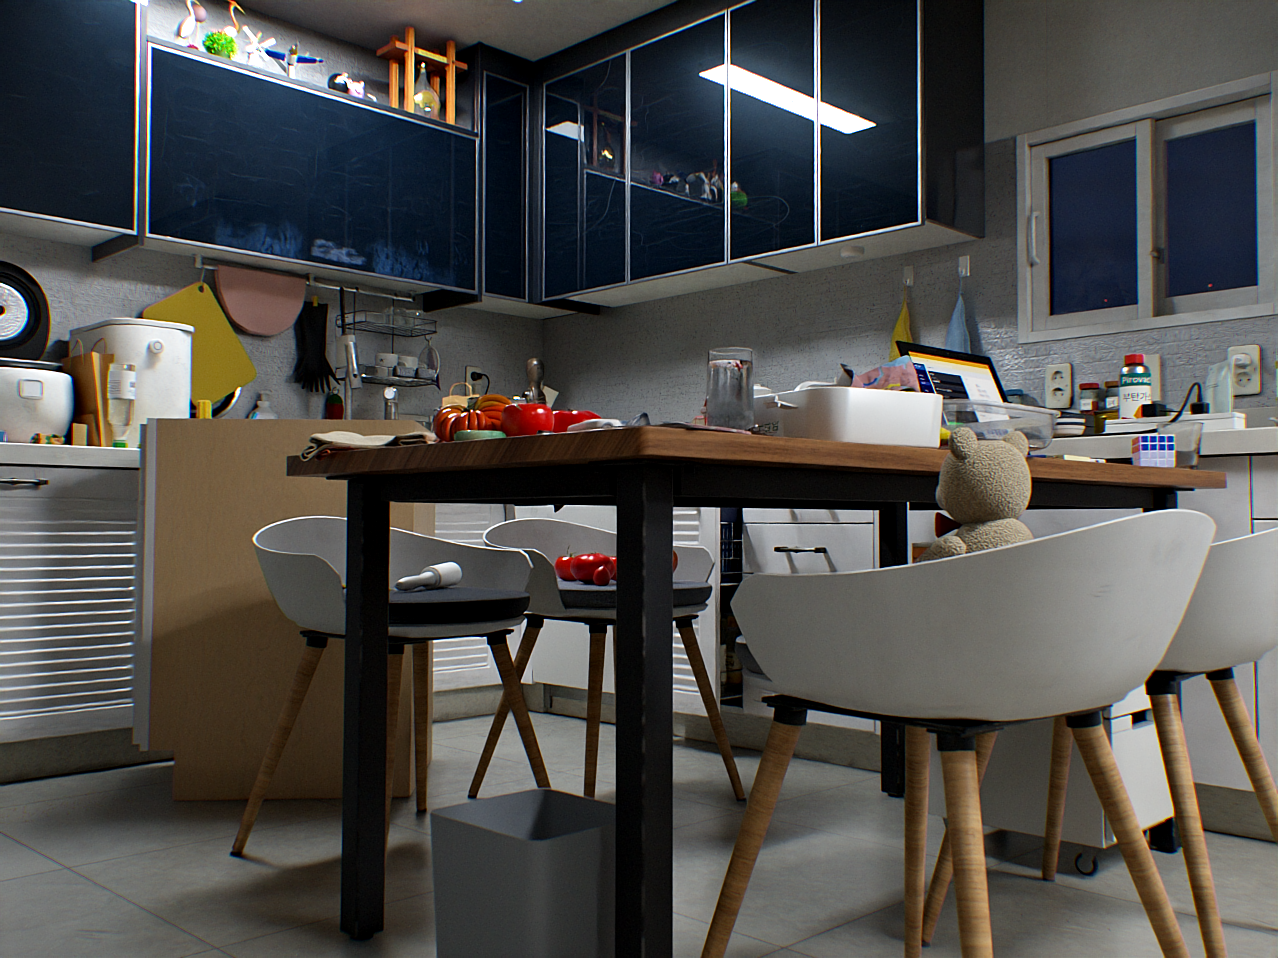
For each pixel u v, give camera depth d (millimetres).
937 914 1820
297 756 2779
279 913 1965
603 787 2897
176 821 2573
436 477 1730
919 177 3281
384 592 1869
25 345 3436
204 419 2799
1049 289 3417
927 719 1285
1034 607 1167
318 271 4099
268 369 4058
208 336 3871
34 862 2270
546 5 4007
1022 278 3422
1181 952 1399
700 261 3850
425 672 2553
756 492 1550
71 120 3307
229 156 3624
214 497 2792
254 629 2785
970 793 1232
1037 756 2231
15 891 2092
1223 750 2458
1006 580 1156
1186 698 2512
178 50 3525
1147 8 3206
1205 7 3101
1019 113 3455
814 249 3657
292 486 2805
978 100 3507
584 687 3827
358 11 4062
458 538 3893
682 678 3376
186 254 3853
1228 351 3017
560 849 1399
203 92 3574
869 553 3076
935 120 3337
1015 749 2261
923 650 1196
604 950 1451
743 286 4165
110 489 3117
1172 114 3193
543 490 1550
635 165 4077
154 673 2767
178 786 2759
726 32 3801
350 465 1741
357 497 1860
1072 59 3348
